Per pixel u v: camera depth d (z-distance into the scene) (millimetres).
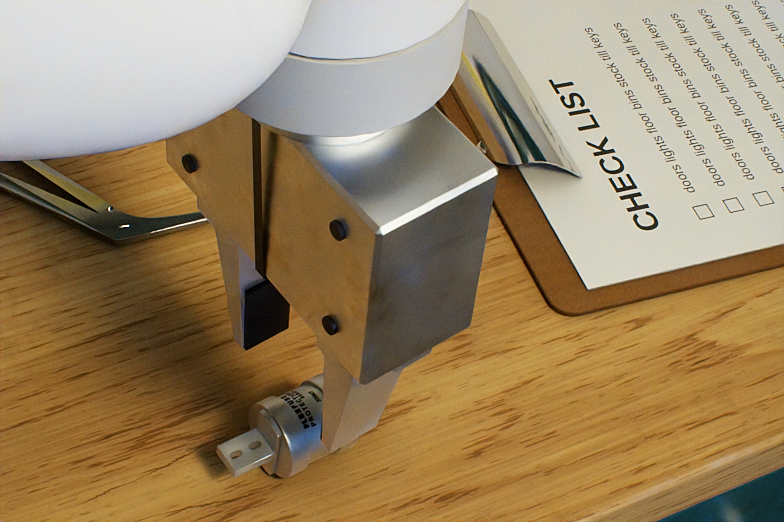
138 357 679
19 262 698
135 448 653
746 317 739
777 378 721
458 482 665
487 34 804
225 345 688
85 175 732
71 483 639
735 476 707
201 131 554
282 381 682
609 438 689
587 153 778
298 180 512
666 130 795
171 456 653
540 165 769
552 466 676
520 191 759
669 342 724
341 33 454
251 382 679
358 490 656
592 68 813
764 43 844
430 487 662
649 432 693
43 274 696
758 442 699
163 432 659
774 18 857
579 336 718
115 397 665
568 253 740
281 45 375
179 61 358
